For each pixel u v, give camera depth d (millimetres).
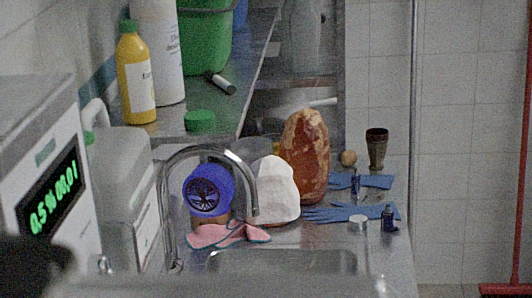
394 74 3048
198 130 1340
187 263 1898
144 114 1385
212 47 1597
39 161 795
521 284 3184
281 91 2908
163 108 1465
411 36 2897
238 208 2151
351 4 2950
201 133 1328
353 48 3024
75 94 910
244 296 349
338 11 2198
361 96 3107
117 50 1345
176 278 368
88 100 1403
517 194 3061
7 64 1065
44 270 301
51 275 301
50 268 299
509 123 3071
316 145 2038
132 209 1095
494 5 2877
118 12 1593
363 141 3192
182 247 1973
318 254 1913
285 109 2821
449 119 3098
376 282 350
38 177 793
